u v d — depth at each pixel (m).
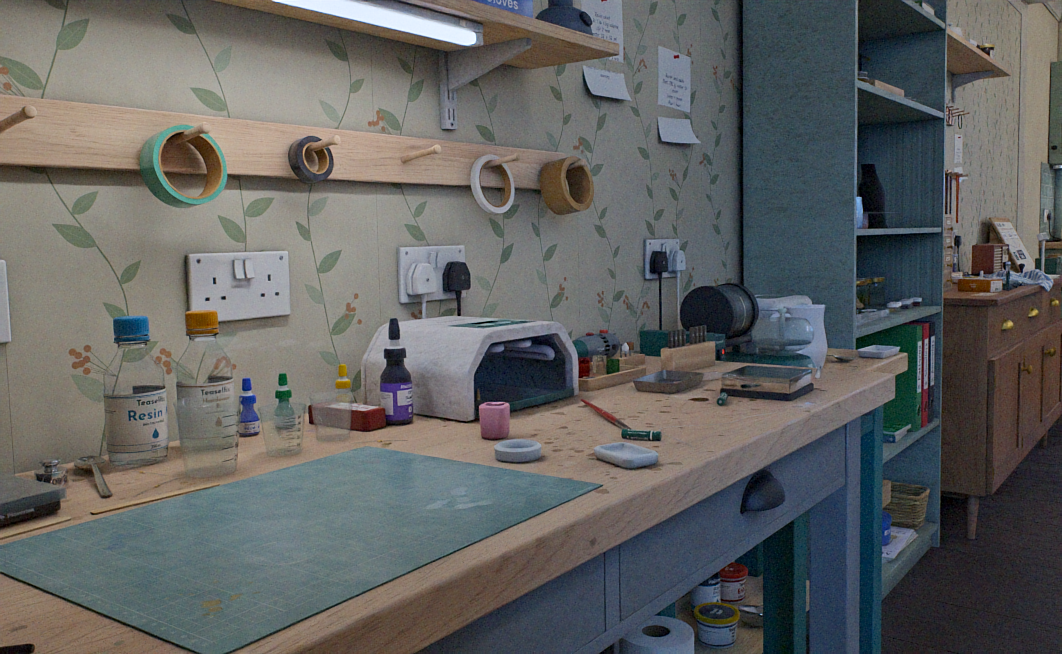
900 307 2.816
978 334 2.878
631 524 0.788
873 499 1.982
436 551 0.649
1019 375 3.238
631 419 1.104
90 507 0.781
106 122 0.998
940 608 2.441
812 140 2.192
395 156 1.345
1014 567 2.723
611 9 1.829
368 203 1.329
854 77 2.121
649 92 1.959
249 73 1.161
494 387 1.302
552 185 1.598
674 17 2.036
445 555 0.642
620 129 1.871
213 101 1.121
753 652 1.781
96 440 1.018
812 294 2.222
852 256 2.157
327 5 1.032
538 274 1.663
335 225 1.281
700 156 2.158
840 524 1.383
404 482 0.835
